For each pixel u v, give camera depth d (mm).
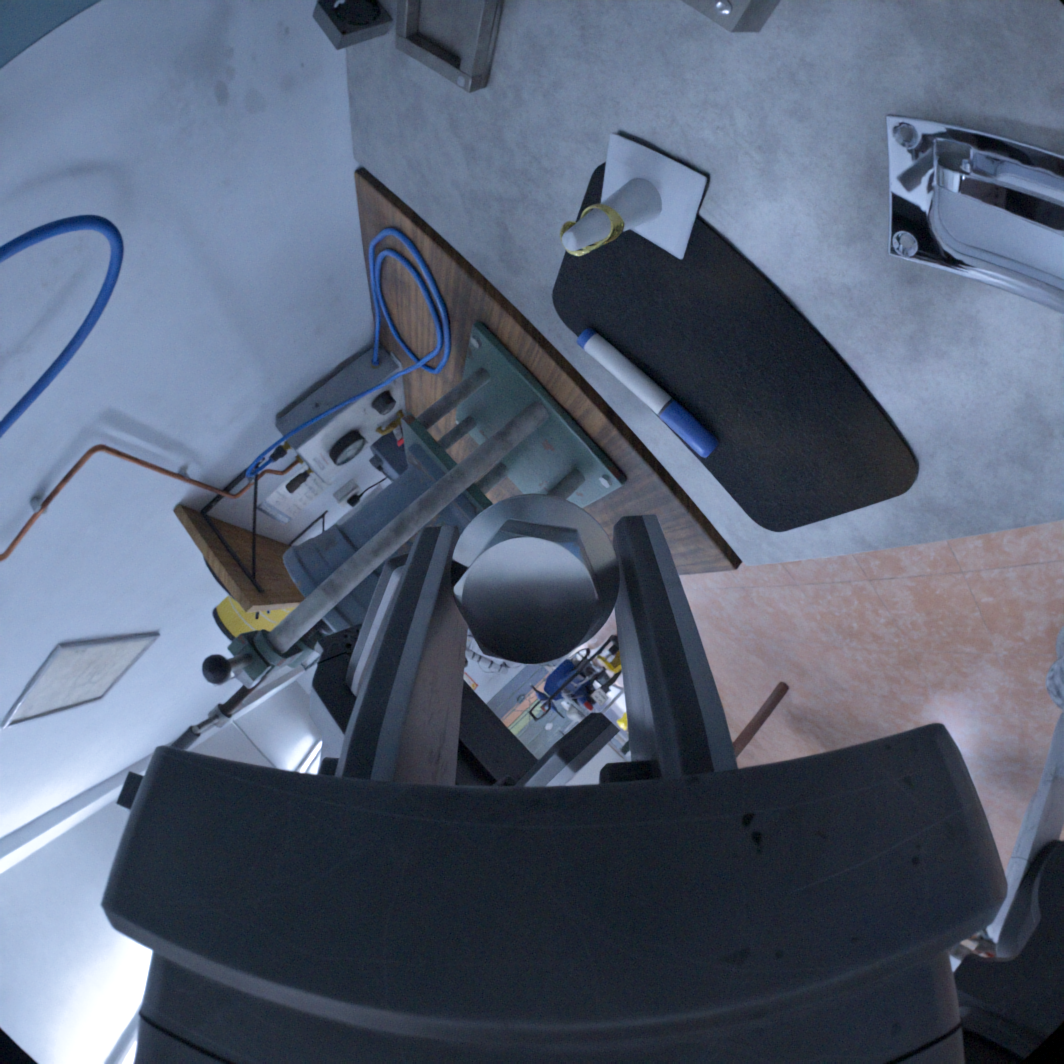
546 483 672
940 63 78
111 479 522
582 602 75
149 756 2106
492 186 323
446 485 475
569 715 5190
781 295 219
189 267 386
